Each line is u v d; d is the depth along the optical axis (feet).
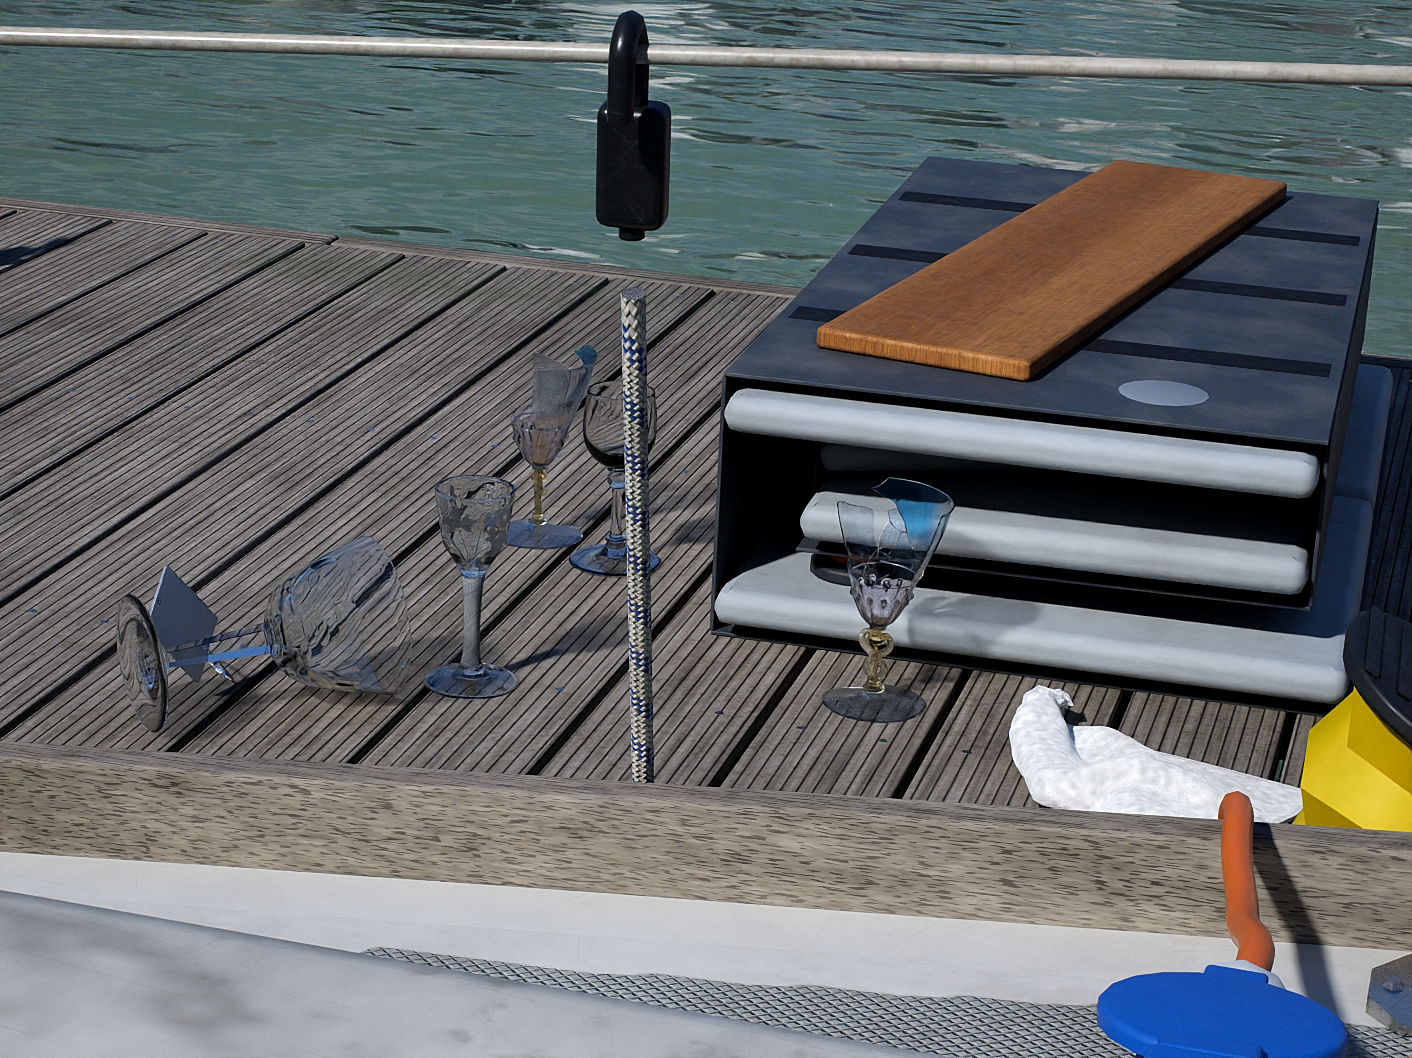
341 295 11.082
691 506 8.916
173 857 3.588
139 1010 2.036
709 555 8.513
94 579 8.103
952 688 7.658
